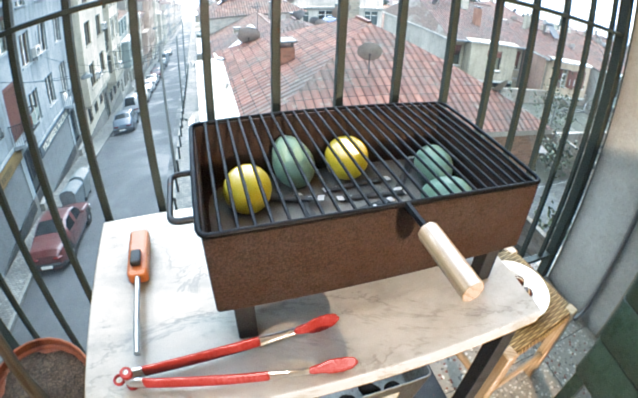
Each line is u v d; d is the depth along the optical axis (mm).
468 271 310
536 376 974
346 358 422
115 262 557
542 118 866
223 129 551
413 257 454
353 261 426
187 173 493
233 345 434
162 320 481
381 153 661
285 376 418
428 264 472
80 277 719
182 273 550
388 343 473
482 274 552
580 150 982
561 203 1097
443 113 635
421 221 373
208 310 501
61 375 645
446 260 326
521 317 503
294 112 566
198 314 494
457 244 467
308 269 413
